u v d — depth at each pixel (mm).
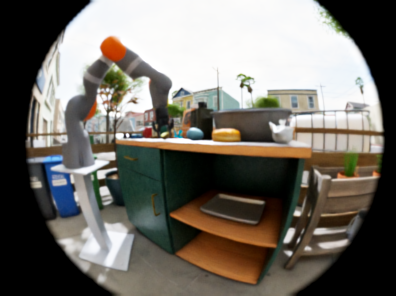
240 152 419
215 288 408
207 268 534
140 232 926
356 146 690
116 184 1260
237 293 346
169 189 664
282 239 342
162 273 510
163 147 609
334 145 945
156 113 697
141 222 819
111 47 406
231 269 512
